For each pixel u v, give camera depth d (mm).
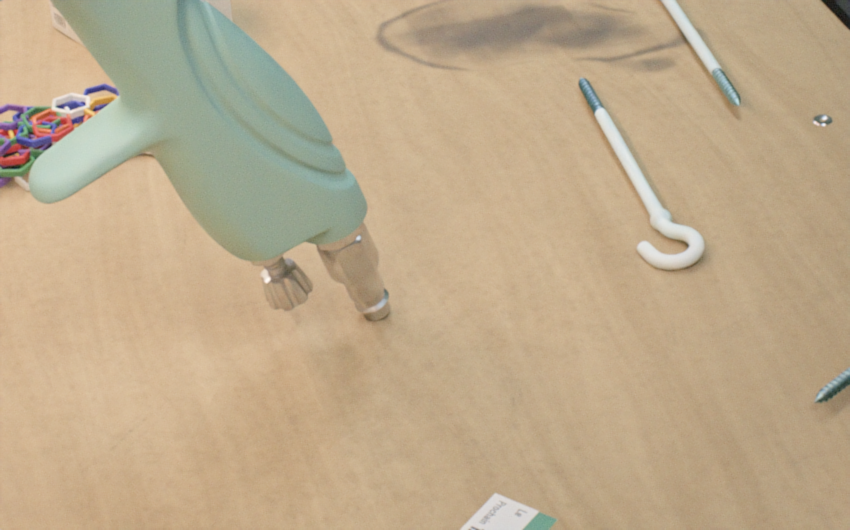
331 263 739
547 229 808
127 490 682
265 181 697
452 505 665
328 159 708
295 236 713
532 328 750
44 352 756
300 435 704
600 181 836
